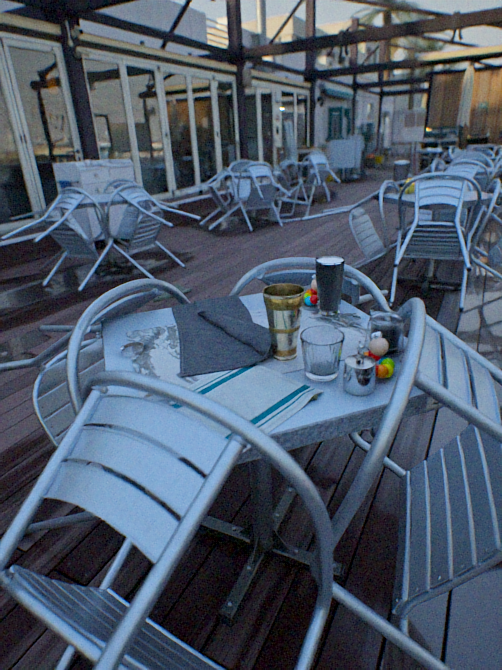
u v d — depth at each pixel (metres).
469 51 10.432
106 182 5.398
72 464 0.687
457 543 0.880
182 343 1.058
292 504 1.490
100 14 6.030
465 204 3.018
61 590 0.790
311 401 0.809
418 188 2.961
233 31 8.902
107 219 4.074
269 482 1.213
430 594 0.863
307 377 0.891
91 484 0.651
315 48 8.384
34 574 0.780
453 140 11.843
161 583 0.543
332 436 0.773
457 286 3.500
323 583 0.803
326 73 12.450
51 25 5.394
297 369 0.919
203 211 8.120
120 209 5.671
